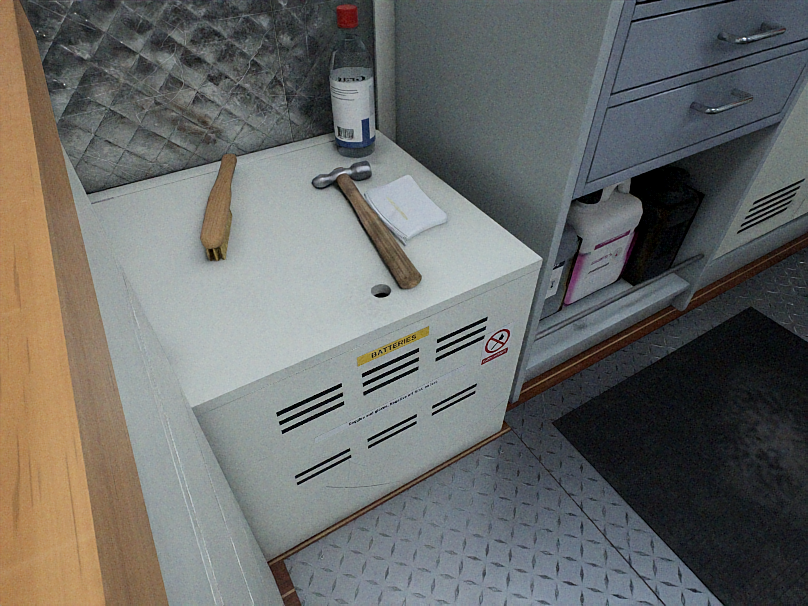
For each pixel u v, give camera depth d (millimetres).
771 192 1159
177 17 785
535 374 1136
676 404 1083
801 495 934
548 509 922
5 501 61
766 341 1210
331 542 881
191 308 663
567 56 645
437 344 726
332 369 637
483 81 800
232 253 747
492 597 818
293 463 719
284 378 601
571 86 656
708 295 1339
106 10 736
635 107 700
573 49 633
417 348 706
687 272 1238
